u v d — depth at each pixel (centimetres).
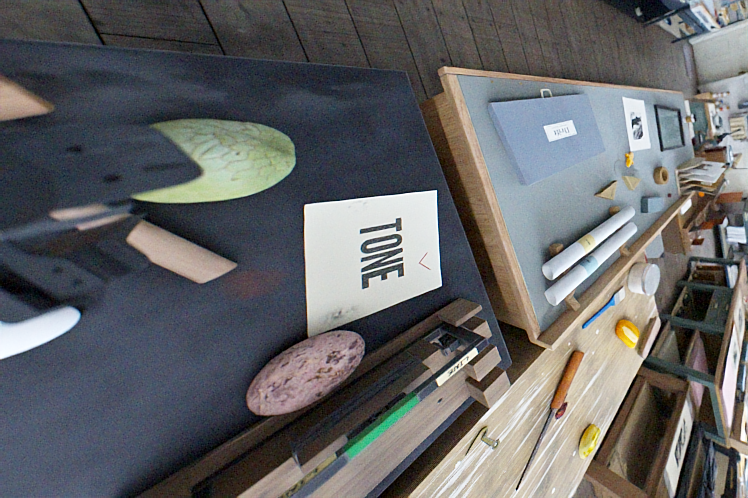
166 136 15.2
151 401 25.9
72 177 13.1
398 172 44.2
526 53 158.1
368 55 95.9
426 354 39.1
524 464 58.0
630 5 271.8
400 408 31.0
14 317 14.1
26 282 14.6
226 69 31.3
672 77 382.4
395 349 40.8
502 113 58.7
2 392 21.1
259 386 28.7
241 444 29.1
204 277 27.9
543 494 61.2
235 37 72.4
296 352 31.0
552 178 73.3
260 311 31.6
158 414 26.1
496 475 52.7
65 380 23.0
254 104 32.7
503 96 62.7
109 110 25.6
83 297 15.6
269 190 33.0
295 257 34.2
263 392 28.6
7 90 20.5
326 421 30.6
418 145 47.0
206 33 68.7
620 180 103.4
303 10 83.5
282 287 33.1
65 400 22.9
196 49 67.3
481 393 45.6
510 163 62.5
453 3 124.0
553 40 179.0
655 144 135.7
